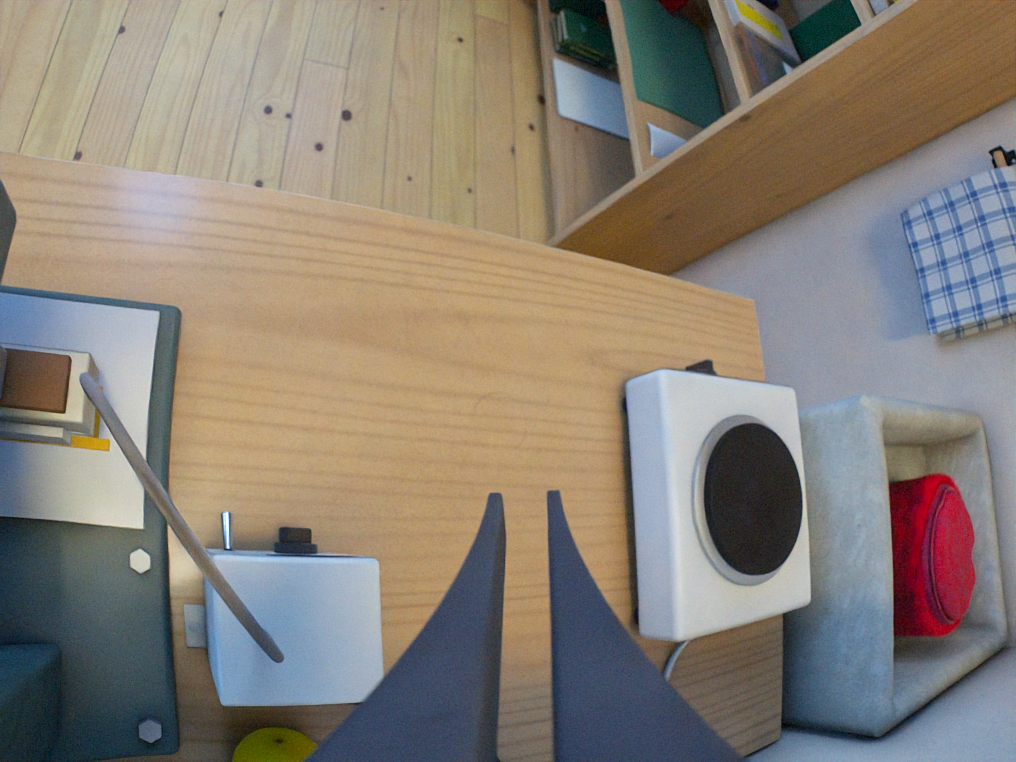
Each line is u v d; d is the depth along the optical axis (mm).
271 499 414
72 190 379
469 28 1645
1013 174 811
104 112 1063
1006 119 861
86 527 314
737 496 531
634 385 569
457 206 1466
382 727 97
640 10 1420
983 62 775
